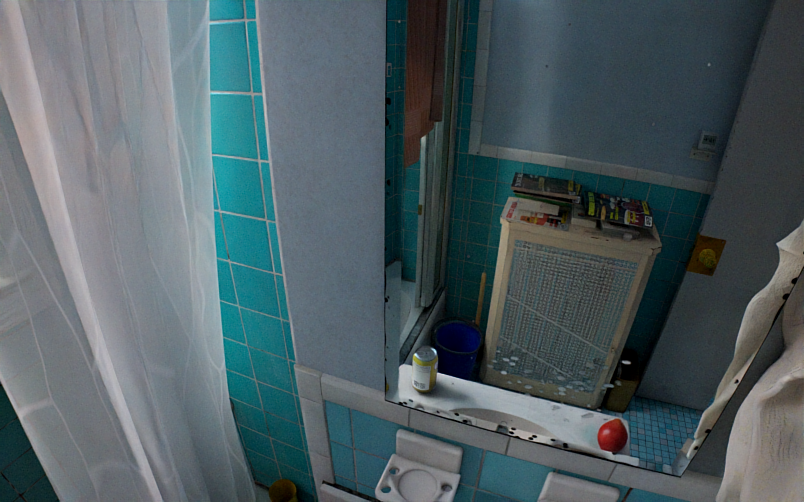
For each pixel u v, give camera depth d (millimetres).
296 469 1158
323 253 563
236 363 1009
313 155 501
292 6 426
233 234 810
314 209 536
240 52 629
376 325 589
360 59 429
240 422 1142
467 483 674
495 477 643
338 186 508
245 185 745
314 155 500
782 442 371
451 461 632
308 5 420
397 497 604
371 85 438
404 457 667
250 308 892
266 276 829
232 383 1059
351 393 659
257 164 715
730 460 417
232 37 621
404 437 645
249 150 707
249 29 606
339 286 580
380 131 458
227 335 969
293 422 1042
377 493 609
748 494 406
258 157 709
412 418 638
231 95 670
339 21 417
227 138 712
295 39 442
